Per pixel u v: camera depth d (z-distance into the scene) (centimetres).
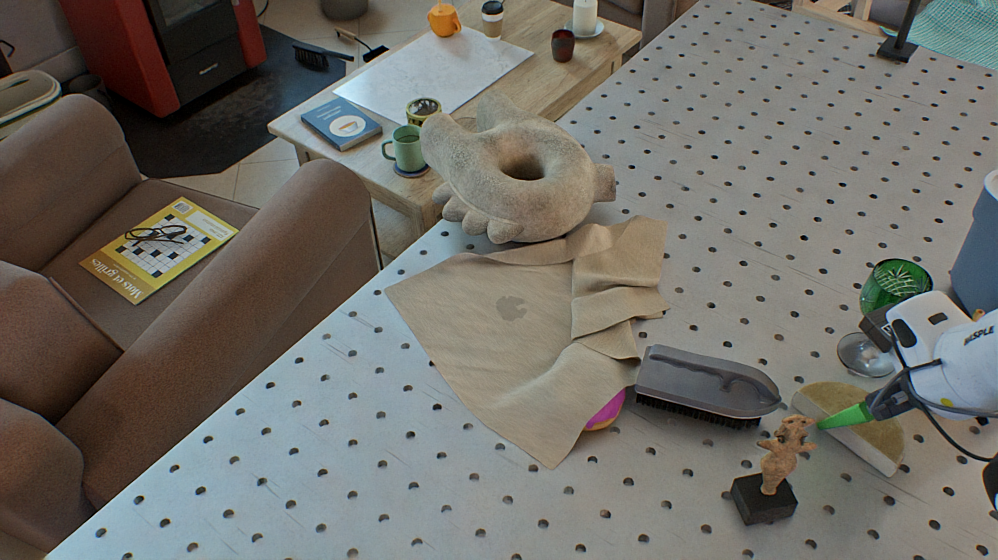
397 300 117.0
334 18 343.2
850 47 160.7
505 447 99.6
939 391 79.9
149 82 279.2
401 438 100.9
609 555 89.6
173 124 293.3
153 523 94.0
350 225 168.3
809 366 106.7
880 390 87.6
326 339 114.0
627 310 112.4
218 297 143.9
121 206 194.2
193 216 190.2
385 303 116.8
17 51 298.6
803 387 100.7
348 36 326.3
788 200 129.6
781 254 121.2
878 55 158.4
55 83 255.2
